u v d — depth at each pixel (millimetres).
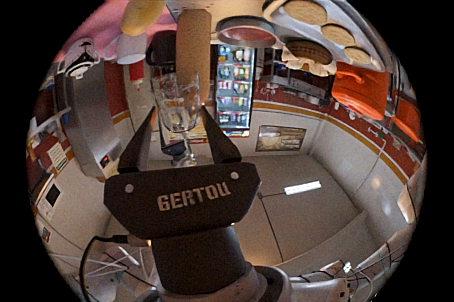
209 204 64
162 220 51
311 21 70
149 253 214
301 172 2918
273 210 2008
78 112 533
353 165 1950
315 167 3121
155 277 167
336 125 2418
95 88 701
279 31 179
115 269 120
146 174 63
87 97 613
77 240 471
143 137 87
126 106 2037
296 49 213
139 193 55
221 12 122
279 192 2365
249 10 107
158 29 151
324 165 3080
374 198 1176
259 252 1392
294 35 174
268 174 2838
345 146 2198
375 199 1139
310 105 2628
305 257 1062
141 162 78
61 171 493
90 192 1099
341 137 2307
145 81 1826
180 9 90
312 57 195
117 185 53
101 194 1381
